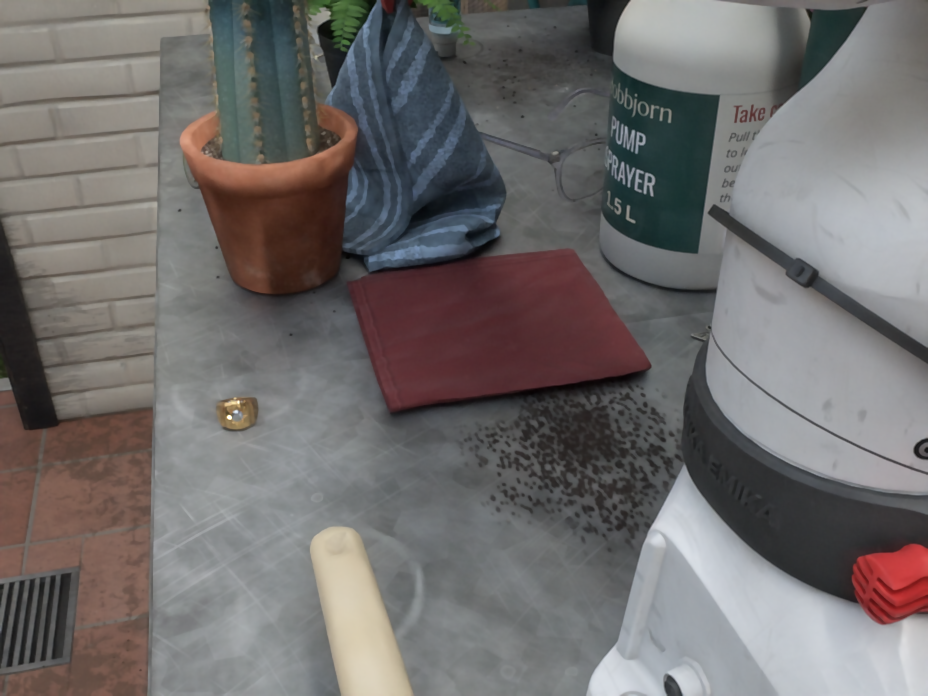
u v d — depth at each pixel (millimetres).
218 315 664
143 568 1708
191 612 462
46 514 1814
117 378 1999
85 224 1814
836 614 327
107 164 1765
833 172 291
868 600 302
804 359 306
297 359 623
